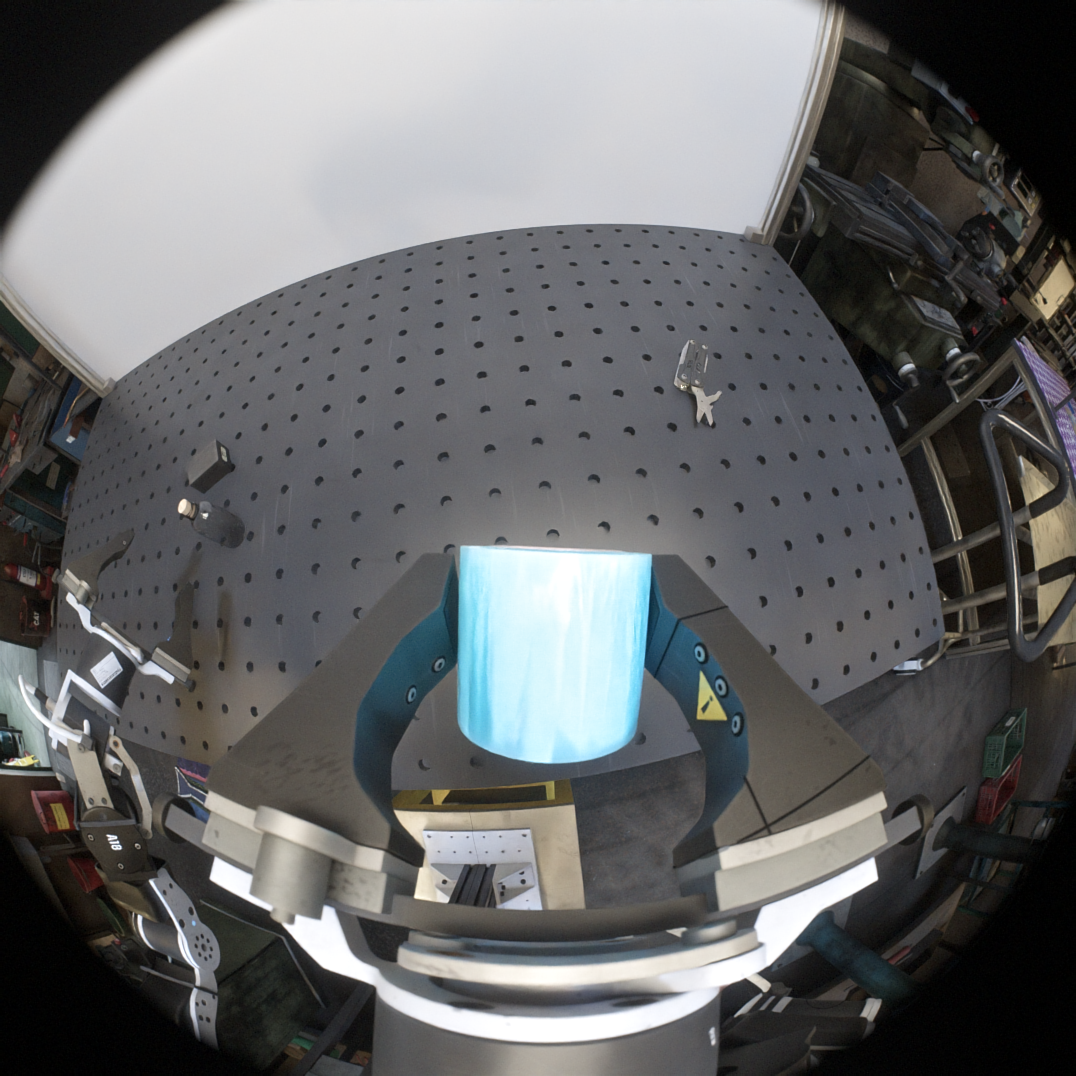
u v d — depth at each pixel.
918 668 0.914
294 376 0.479
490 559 0.092
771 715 0.066
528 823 0.593
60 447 0.714
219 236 0.395
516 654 0.088
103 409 0.530
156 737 0.326
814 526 0.386
